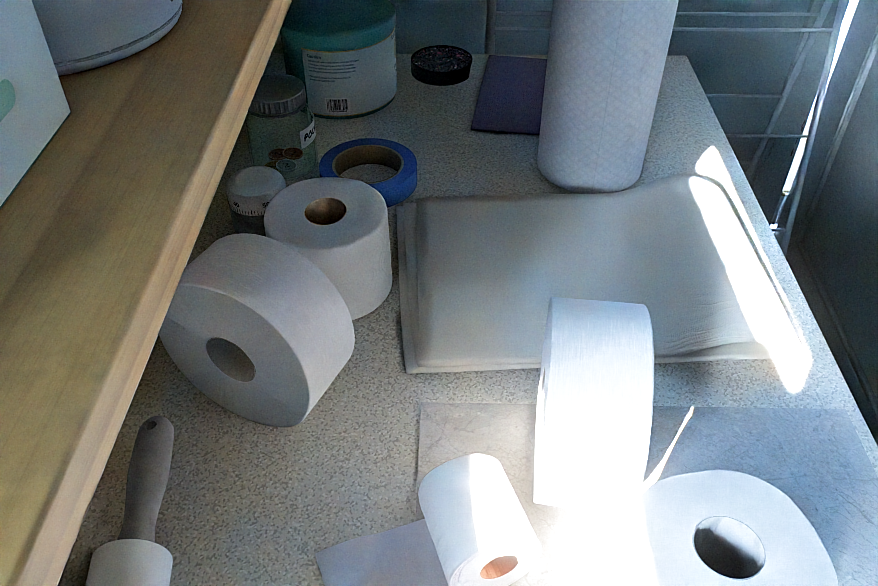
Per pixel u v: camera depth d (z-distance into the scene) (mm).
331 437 639
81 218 251
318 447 631
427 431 640
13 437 186
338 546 561
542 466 505
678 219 802
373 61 984
